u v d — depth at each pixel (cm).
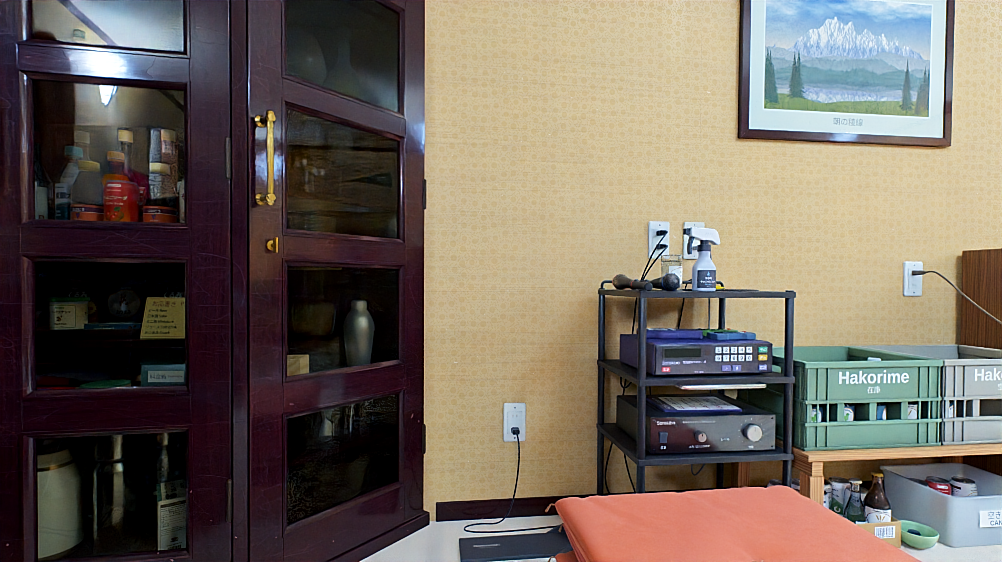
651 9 162.0
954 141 177.3
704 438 127.5
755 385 125.3
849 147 172.1
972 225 178.9
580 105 159.5
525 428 158.6
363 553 133.9
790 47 166.9
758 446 131.0
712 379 127.5
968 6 177.0
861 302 173.7
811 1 167.5
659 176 163.4
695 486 167.0
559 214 159.3
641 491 125.6
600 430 154.0
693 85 164.3
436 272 154.6
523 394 158.8
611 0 160.2
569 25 158.6
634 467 164.1
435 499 155.8
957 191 177.8
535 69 157.5
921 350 170.5
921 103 173.7
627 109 161.6
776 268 169.4
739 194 167.1
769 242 168.9
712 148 165.6
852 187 172.5
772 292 129.2
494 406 157.7
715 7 164.8
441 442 155.7
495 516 157.5
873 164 173.4
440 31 153.4
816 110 168.6
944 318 178.1
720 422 129.6
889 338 175.4
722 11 165.2
